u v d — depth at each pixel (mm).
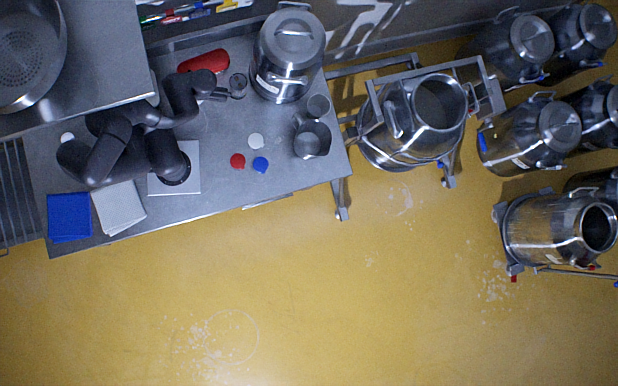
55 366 2608
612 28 2592
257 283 2811
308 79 1747
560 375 3035
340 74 2882
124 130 1362
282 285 2830
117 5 1333
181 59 1947
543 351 3029
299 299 2837
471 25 2955
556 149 2481
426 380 2906
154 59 1931
